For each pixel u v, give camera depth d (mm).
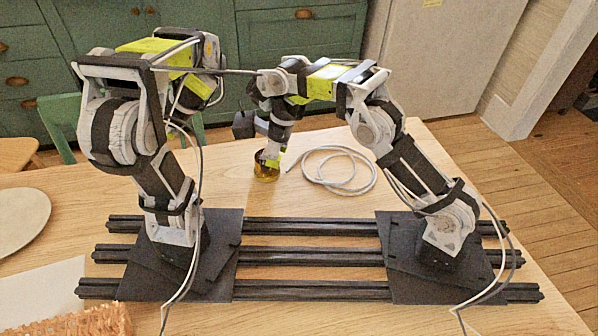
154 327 600
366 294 619
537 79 1857
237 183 841
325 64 620
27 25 1453
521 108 1984
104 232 733
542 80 1829
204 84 538
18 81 1577
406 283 630
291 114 693
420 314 628
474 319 625
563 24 1677
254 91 700
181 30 510
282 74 625
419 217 586
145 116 390
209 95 564
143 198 547
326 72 595
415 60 1857
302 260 669
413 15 1665
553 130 2230
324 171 877
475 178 1909
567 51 1713
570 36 1655
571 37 1661
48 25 1474
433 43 1808
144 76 364
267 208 789
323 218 735
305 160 904
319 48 1854
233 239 675
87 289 612
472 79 2059
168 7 1538
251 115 757
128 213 769
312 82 592
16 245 692
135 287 611
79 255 693
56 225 742
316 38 1818
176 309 623
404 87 1973
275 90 654
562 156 2056
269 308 629
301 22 1736
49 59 1562
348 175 870
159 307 625
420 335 603
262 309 627
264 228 716
